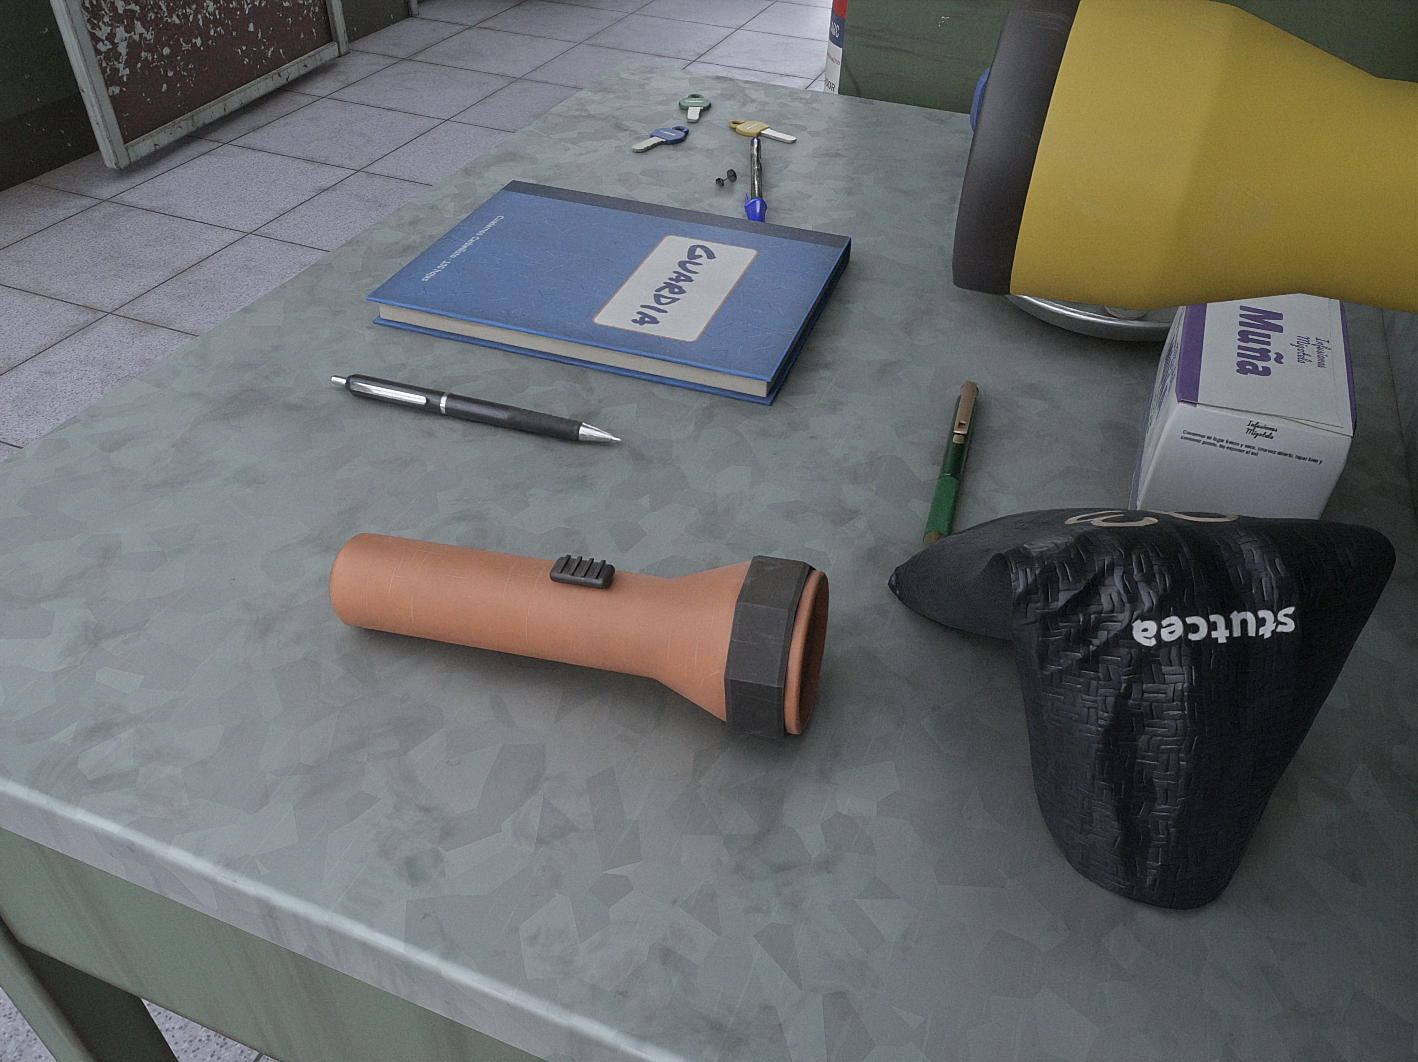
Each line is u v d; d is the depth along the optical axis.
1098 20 0.164
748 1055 0.276
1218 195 0.162
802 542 0.432
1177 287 0.175
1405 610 0.412
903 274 0.615
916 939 0.302
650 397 0.509
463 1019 0.305
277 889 0.308
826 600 0.360
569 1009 0.284
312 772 0.339
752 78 3.335
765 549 0.428
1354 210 0.162
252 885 0.309
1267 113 0.159
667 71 0.880
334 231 2.425
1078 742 0.298
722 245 0.599
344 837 0.321
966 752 0.353
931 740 0.356
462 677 0.371
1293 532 0.290
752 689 0.322
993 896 0.313
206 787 0.334
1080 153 0.163
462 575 0.358
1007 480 0.467
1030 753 0.320
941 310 0.583
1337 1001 0.292
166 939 0.401
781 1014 0.284
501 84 3.221
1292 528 0.291
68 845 0.339
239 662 0.373
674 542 0.429
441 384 0.512
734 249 0.596
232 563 0.412
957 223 0.176
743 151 0.752
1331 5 0.738
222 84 2.854
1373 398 0.527
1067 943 0.302
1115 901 0.313
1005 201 0.170
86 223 2.415
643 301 0.547
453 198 0.676
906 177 0.724
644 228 0.613
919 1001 0.288
